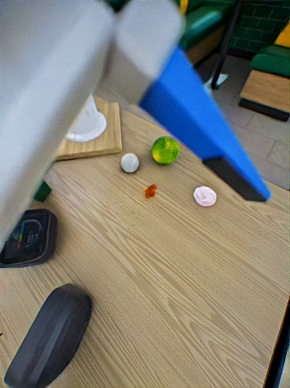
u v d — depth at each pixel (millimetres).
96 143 385
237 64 2124
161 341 208
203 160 54
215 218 289
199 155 54
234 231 275
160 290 238
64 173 366
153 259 260
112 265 259
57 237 289
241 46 2118
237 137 1423
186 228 283
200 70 2100
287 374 187
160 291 237
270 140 1380
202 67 2140
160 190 327
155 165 362
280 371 189
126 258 263
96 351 207
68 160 387
